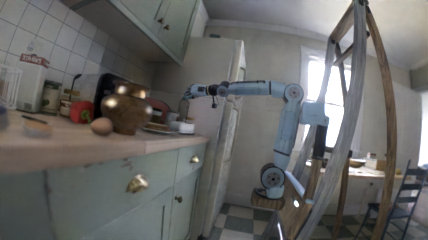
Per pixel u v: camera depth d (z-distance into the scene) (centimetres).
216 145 117.9
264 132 209.0
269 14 193.6
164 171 57.8
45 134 16.6
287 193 72.9
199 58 124.3
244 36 225.7
